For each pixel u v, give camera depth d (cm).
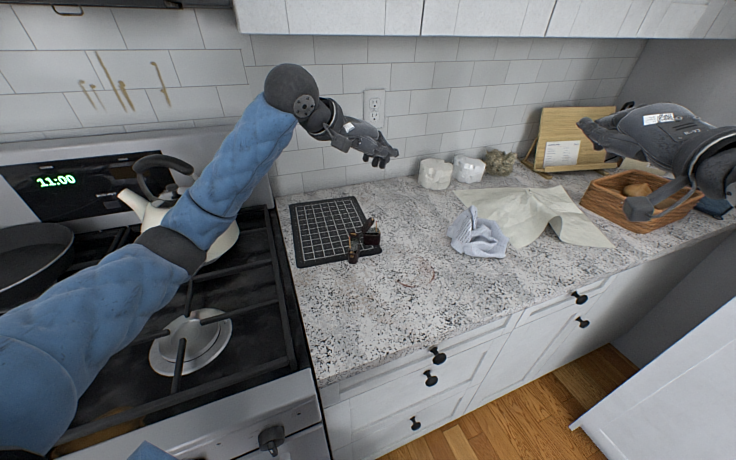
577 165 106.5
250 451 48.6
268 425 44.2
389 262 68.3
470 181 101.6
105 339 24.2
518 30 55.8
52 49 55.6
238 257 70.4
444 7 48.3
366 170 98.8
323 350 49.7
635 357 141.7
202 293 61.0
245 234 72.1
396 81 84.6
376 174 101.4
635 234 79.7
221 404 42.5
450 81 91.1
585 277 65.5
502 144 116.0
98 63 59.0
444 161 109.7
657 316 129.4
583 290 80.2
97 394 44.3
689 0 68.6
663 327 128.1
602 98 122.3
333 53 74.1
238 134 35.8
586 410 125.0
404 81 85.5
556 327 91.8
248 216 84.1
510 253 71.9
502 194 89.3
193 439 38.9
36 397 17.6
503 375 102.4
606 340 133.6
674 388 80.5
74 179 63.2
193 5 59.3
